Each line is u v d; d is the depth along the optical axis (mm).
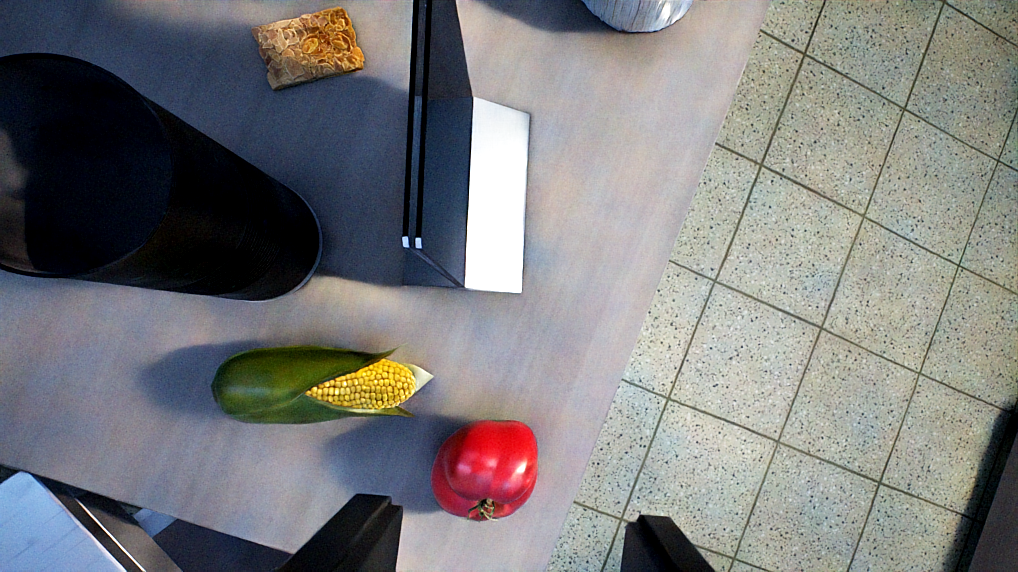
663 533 85
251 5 443
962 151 1426
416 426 471
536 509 490
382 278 464
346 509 78
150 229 392
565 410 493
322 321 456
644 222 503
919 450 1418
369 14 459
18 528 457
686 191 510
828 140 1358
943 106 1414
